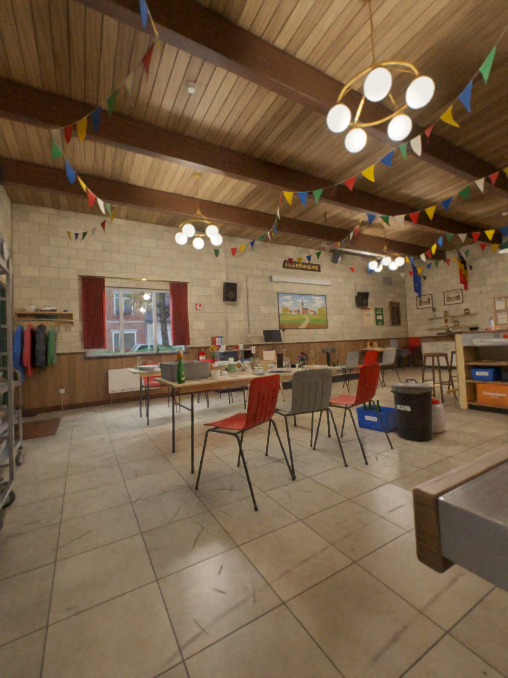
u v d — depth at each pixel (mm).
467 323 9167
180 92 3227
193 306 6885
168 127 3727
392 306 10481
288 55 2844
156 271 6511
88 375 5755
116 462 2753
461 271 8680
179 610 1161
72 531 1713
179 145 3827
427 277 10192
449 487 223
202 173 4744
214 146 4075
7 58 2801
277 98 3368
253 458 2691
